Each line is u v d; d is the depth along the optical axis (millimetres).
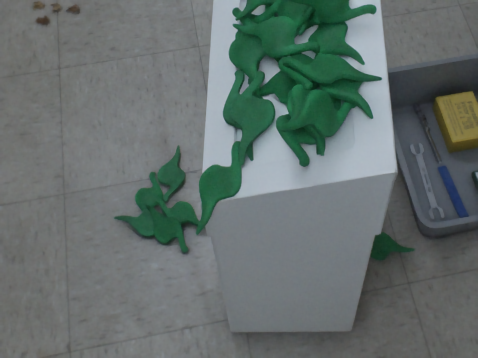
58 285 1386
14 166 1523
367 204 894
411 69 1522
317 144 848
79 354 1317
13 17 1740
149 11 1753
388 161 836
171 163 1512
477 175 1495
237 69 984
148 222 1439
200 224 867
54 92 1625
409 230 1452
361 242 1000
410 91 1570
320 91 854
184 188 1498
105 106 1605
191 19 1741
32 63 1667
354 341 1333
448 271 1406
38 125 1578
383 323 1351
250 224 938
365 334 1340
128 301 1370
